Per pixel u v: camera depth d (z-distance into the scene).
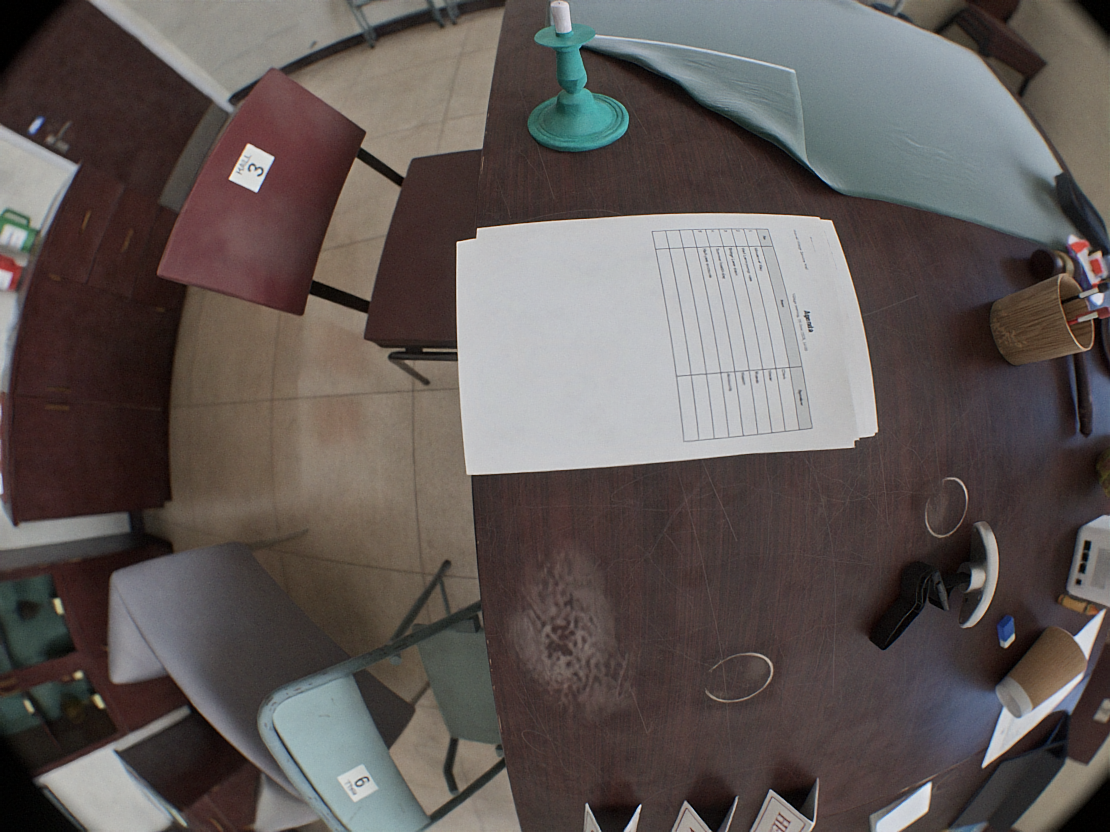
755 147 0.306
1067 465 0.230
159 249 1.057
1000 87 0.265
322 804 0.256
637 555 0.288
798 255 0.277
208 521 1.180
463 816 0.950
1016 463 0.247
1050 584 0.216
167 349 1.190
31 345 0.503
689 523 0.286
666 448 0.277
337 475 1.119
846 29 0.309
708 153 0.311
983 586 0.209
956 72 0.280
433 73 1.264
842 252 0.279
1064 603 0.194
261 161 0.374
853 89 0.299
